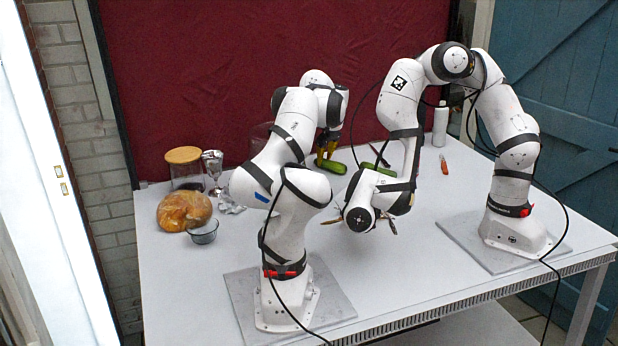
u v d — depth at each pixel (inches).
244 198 45.05
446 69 48.30
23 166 67.55
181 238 62.89
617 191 74.97
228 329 48.45
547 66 80.34
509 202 56.31
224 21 70.36
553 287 89.79
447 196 70.57
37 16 65.17
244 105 77.07
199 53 70.65
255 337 46.74
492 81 51.21
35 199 70.15
